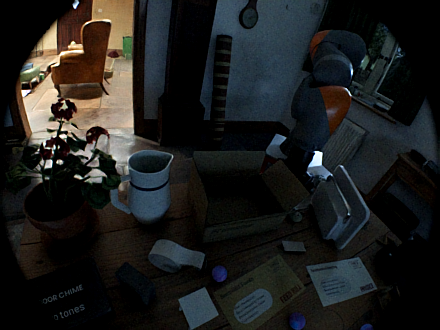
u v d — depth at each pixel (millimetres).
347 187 575
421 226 1433
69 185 354
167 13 1554
